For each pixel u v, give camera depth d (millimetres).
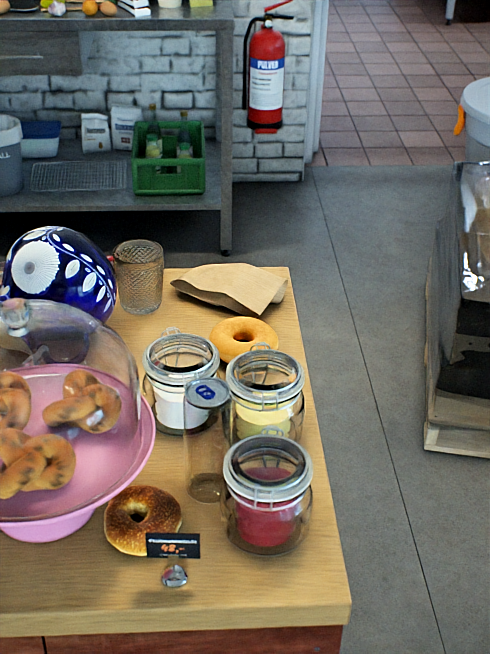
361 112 4608
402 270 3331
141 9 2856
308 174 3994
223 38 2912
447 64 5244
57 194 3303
